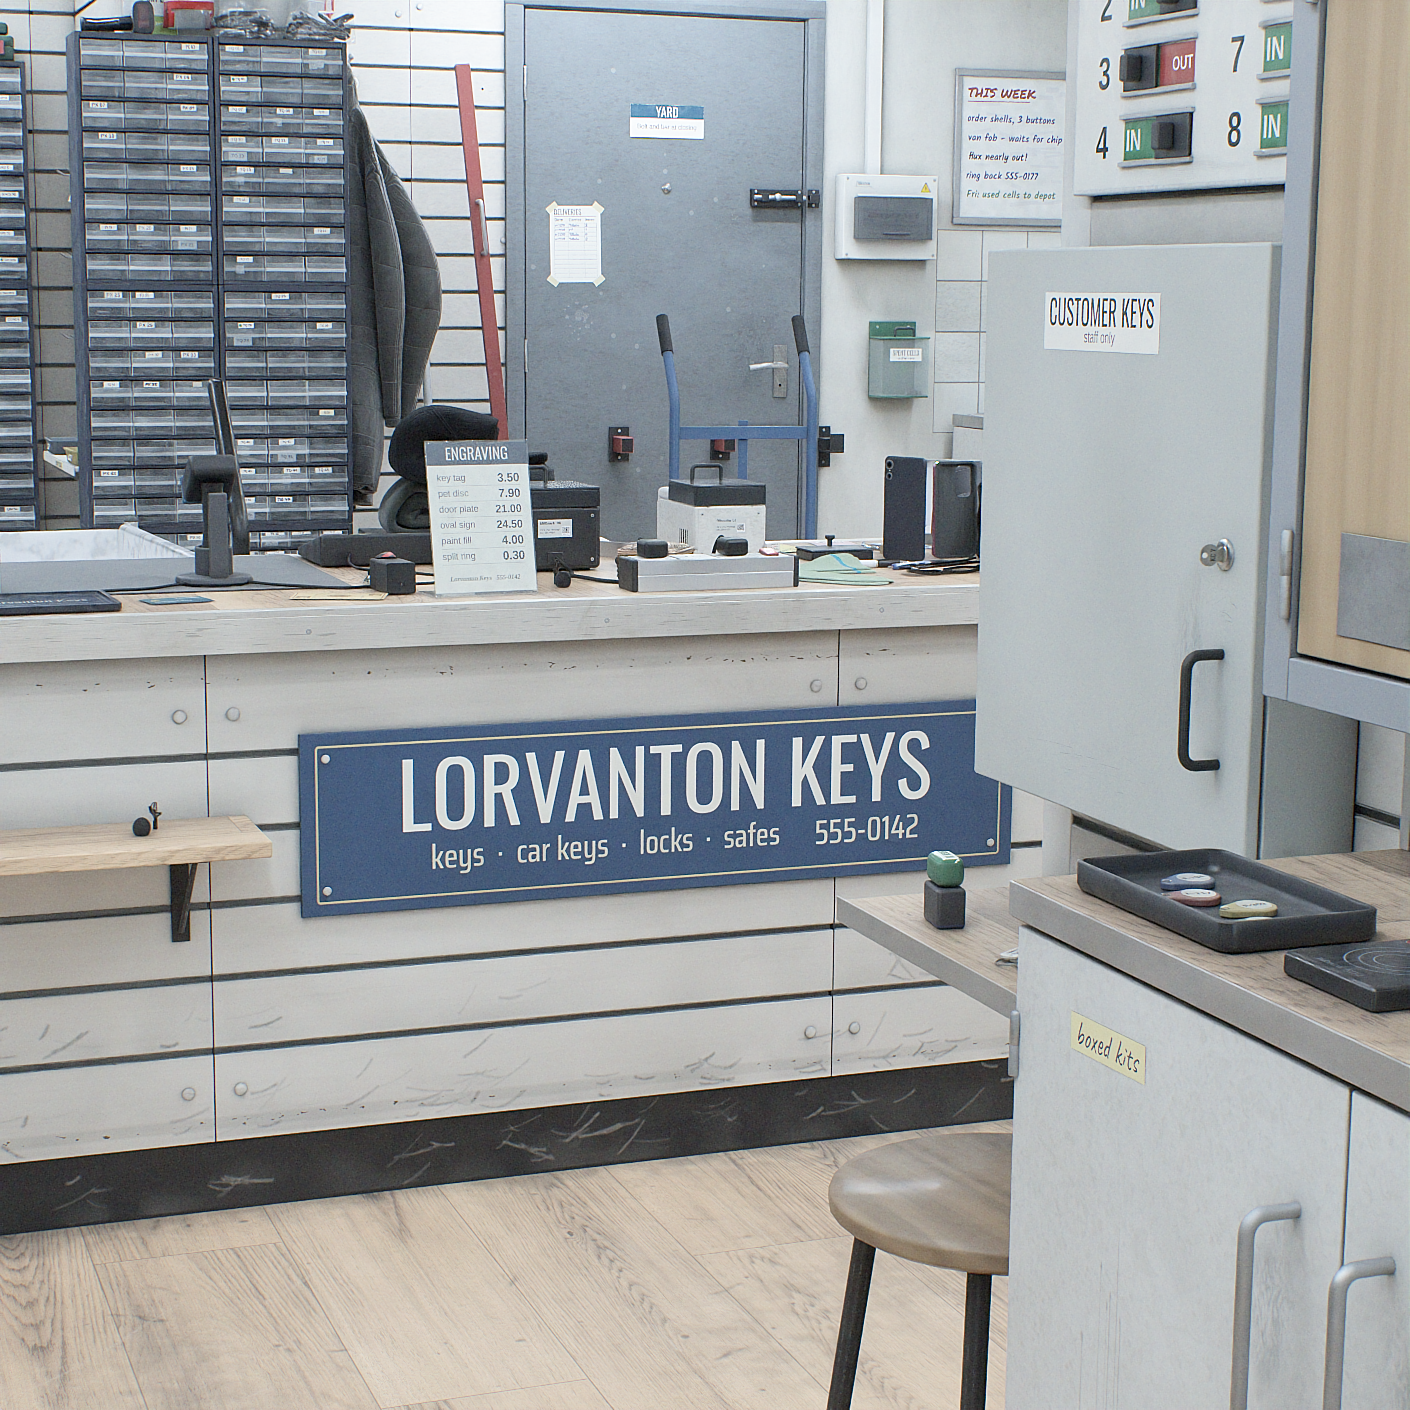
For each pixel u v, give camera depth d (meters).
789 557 3.642
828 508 7.621
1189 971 1.617
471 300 7.145
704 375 7.422
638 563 3.564
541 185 7.166
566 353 7.266
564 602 3.478
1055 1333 1.819
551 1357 3.013
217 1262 3.297
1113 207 2.393
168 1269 3.272
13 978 3.330
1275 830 2.053
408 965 3.518
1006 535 2.402
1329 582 1.772
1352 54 1.718
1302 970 1.568
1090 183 2.399
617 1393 2.916
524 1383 2.941
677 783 3.606
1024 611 2.376
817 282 7.483
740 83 7.324
